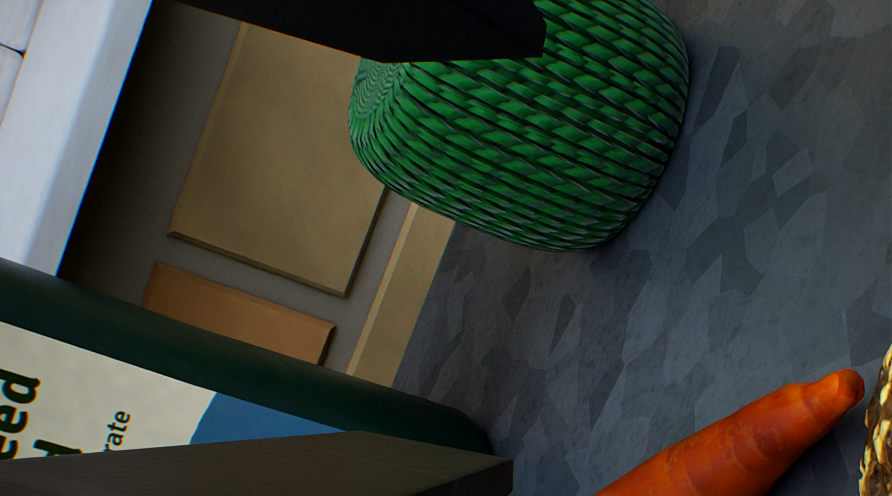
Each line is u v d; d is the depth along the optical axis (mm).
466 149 340
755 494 271
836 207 286
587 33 340
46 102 436
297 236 481
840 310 274
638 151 353
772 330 294
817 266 286
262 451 64
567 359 379
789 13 328
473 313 452
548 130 340
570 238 367
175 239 469
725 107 342
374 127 346
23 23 474
